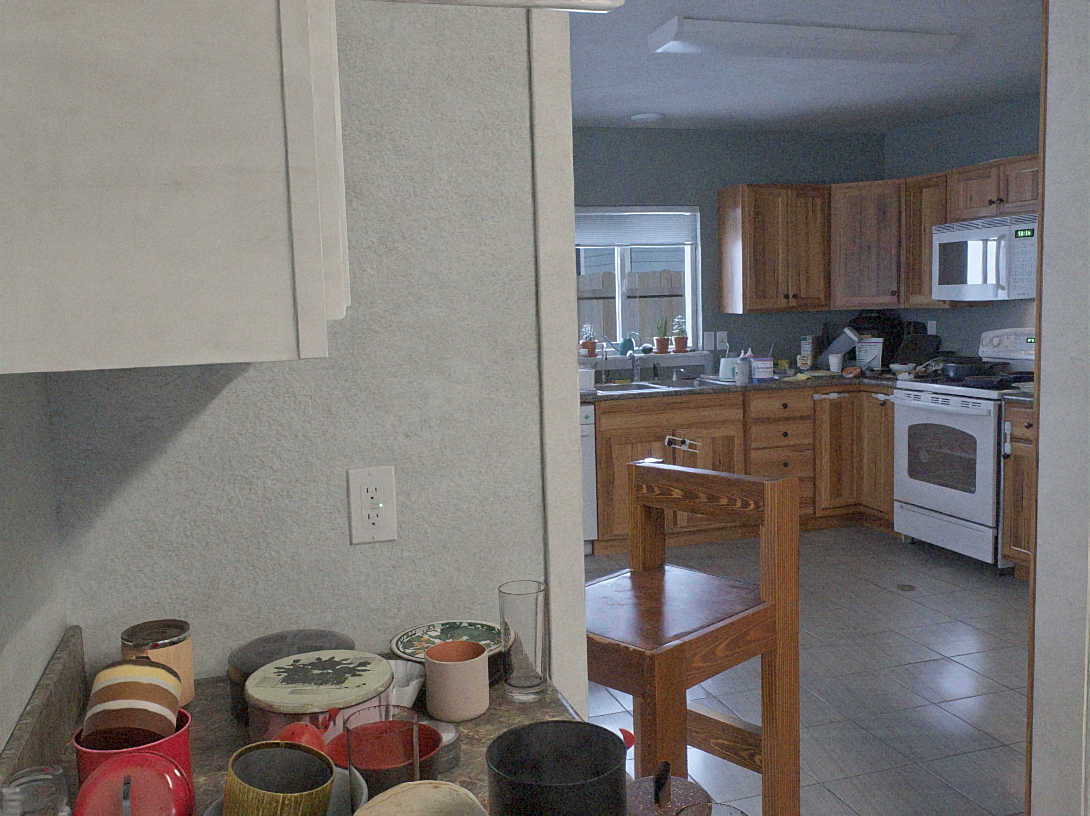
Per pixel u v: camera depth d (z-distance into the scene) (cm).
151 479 134.5
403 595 146.8
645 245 595.1
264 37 62.5
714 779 289.5
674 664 177.3
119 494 133.5
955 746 305.5
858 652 387.0
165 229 61.8
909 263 572.1
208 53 61.6
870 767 293.9
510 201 146.1
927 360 595.0
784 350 629.4
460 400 146.6
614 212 586.1
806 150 620.8
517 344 148.5
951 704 336.2
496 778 67.1
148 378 133.2
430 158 141.9
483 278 146.0
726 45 368.0
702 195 602.1
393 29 138.7
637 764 233.0
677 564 521.6
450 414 146.4
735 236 586.5
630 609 199.1
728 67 436.6
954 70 457.3
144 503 134.6
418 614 147.7
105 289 61.1
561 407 150.1
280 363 138.3
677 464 544.7
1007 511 468.9
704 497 210.9
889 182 578.1
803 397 564.4
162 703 97.3
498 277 146.6
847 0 341.1
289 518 140.7
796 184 586.7
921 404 507.4
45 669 117.9
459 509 148.2
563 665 154.2
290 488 140.3
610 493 533.6
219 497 137.5
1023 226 474.3
